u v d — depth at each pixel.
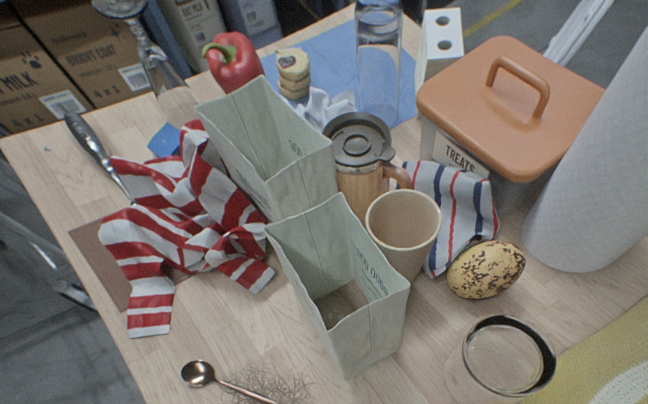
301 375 0.387
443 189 0.449
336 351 0.291
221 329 0.415
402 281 0.269
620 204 0.336
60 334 1.376
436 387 0.377
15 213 1.617
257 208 0.427
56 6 1.476
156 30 1.657
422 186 0.464
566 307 0.414
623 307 0.411
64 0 1.492
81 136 0.509
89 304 1.351
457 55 0.489
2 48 1.453
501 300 0.420
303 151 0.387
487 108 0.427
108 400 1.264
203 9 1.640
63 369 1.318
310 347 0.401
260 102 0.379
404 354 0.394
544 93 0.395
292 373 0.389
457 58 0.490
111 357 1.331
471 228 0.456
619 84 0.300
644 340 0.389
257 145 0.406
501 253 0.367
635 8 2.072
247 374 0.390
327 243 0.343
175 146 0.515
